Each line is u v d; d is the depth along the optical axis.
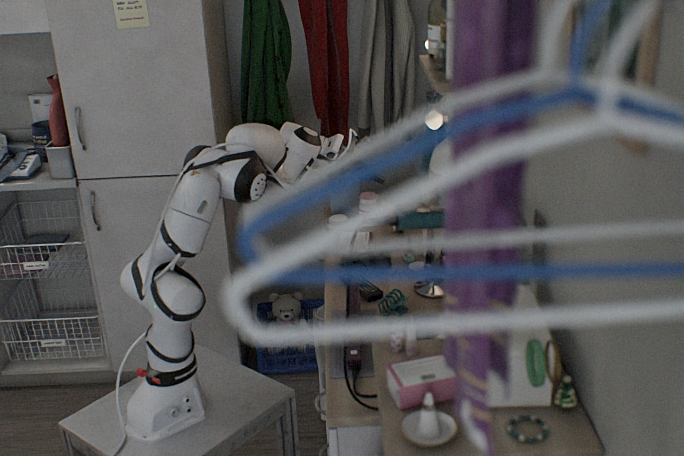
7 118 3.181
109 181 2.757
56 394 3.099
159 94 2.638
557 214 1.468
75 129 2.677
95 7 2.516
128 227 2.830
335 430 1.690
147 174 2.751
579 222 1.338
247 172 1.878
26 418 2.962
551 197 1.503
